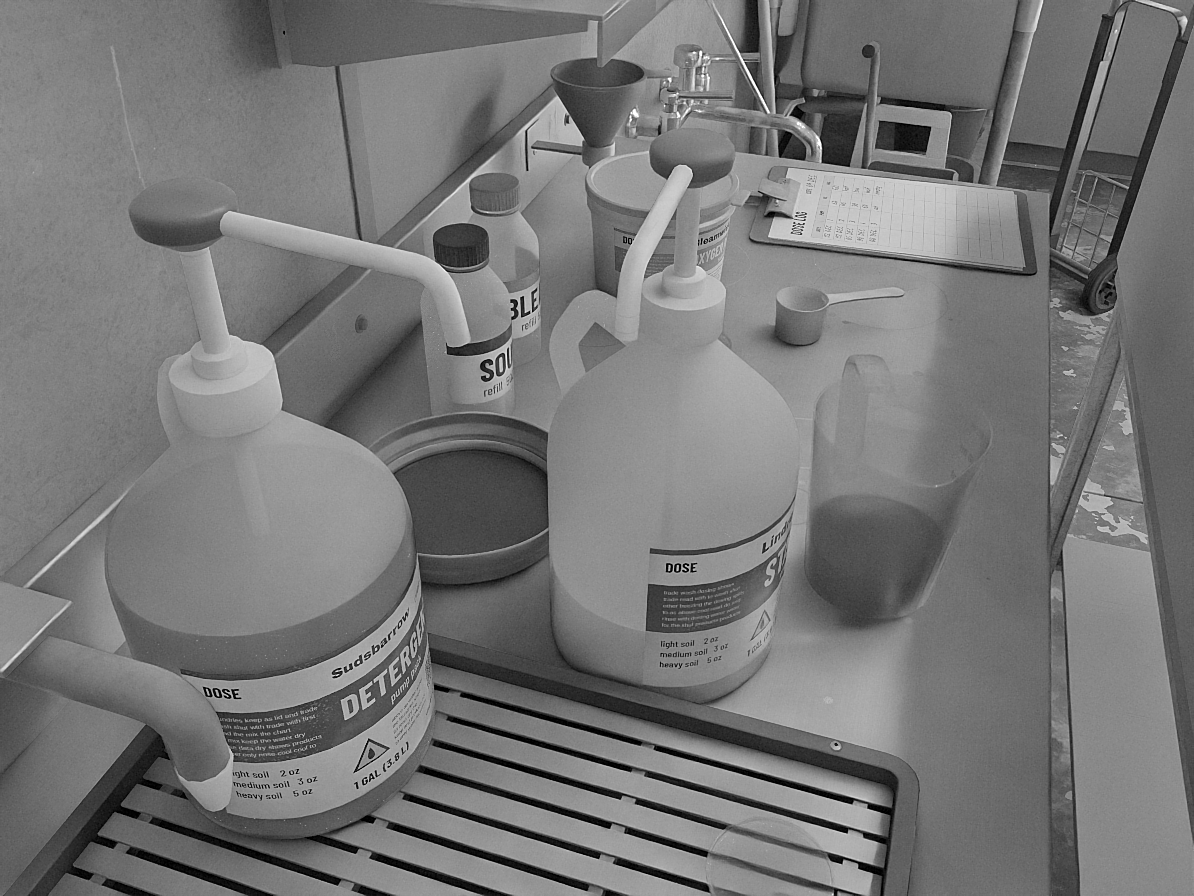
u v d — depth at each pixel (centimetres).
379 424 94.3
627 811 61.6
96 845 59.5
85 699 33.6
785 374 101.3
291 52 81.3
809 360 103.3
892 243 122.5
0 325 60.8
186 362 49.7
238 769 55.3
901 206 130.5
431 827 60.6
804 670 72.2
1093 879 131.3
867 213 128.8
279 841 59.8
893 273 117.7
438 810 61.5
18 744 65.7
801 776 63.6
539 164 131.5
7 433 62.8
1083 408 164.5
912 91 242.0
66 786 64.4
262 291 84.6
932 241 123.0
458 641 70.0
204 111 73.8
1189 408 104.7
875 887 58.0
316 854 59.2
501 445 90.1
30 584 64.0
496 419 89.9
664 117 171.3
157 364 74.4
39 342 63.8
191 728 33.3
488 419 90.1
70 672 33.6
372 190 98.1
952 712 69.5
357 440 92.4
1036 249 122.8
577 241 123.2
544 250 121.3
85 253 65.9
